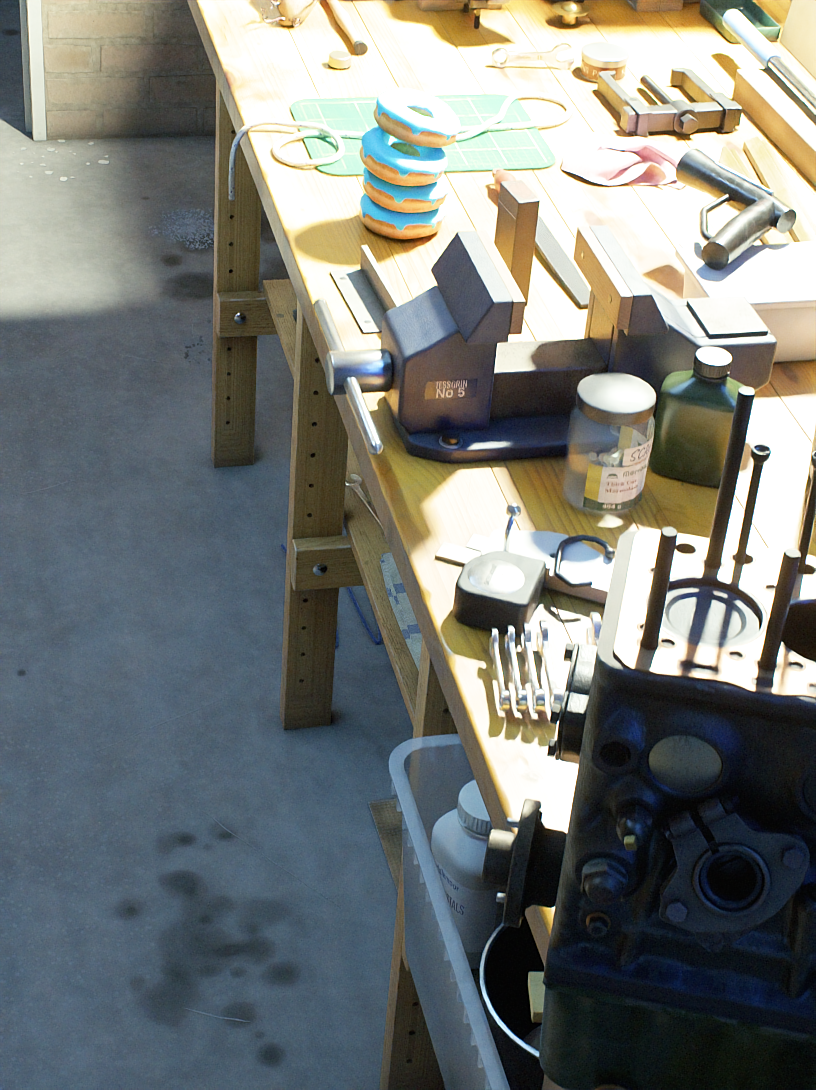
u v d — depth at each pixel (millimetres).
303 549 2682
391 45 2724
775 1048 1215
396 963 2226
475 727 1586
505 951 1887
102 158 4397
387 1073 2324
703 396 1842
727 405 1837
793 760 1112
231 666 3009
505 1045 1787
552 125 2536
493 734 1580
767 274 2075
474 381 1878
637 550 1188
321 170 2386
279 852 2697
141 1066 2391
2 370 3650
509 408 1927
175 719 2902
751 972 1189
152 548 3238
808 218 2348
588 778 1149
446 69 2670
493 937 1857
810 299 2038
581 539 1769
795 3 2791
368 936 2585
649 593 1096
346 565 2712
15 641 3022
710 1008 1191
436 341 1846
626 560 1181
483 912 1947
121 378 3657
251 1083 2382
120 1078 2375
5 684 2940
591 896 1153
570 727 1243
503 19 2831
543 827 1274
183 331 3811
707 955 1190
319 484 2658
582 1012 1236
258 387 3665
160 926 2574
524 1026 1940
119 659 3004
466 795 1931
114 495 3352
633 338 1888
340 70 2642
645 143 2443
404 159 2190
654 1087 1264
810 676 1102
